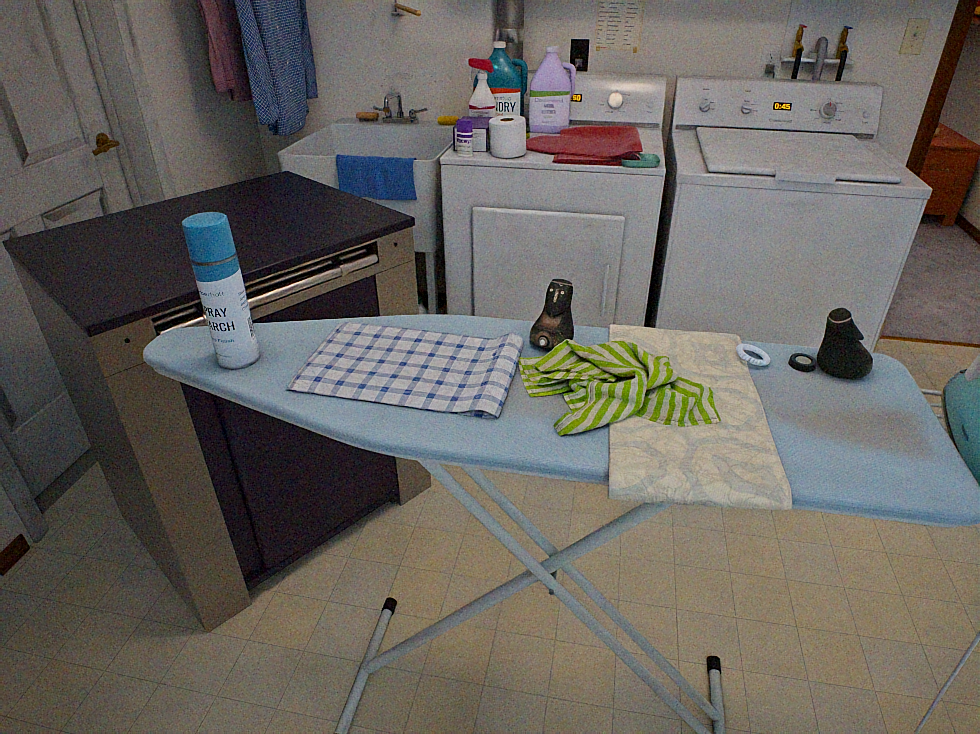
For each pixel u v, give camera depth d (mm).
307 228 1533
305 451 1642
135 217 1610
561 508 2005
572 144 2053
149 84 2165
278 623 1662
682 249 1974
